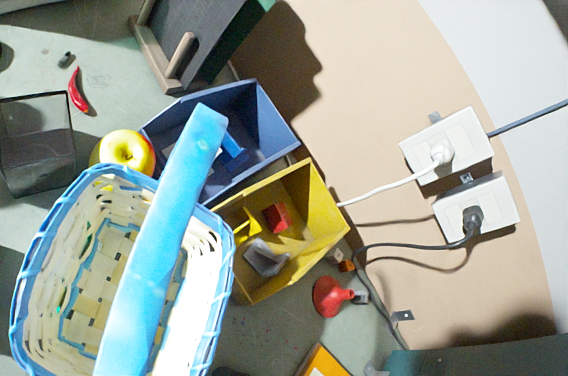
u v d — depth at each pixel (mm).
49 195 258
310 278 456
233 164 425
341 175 500
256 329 368
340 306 455
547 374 245
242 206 415
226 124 145
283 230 448
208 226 254
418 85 352
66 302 215
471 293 434
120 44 366
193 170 126
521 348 313
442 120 322
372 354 489
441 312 491
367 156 453
